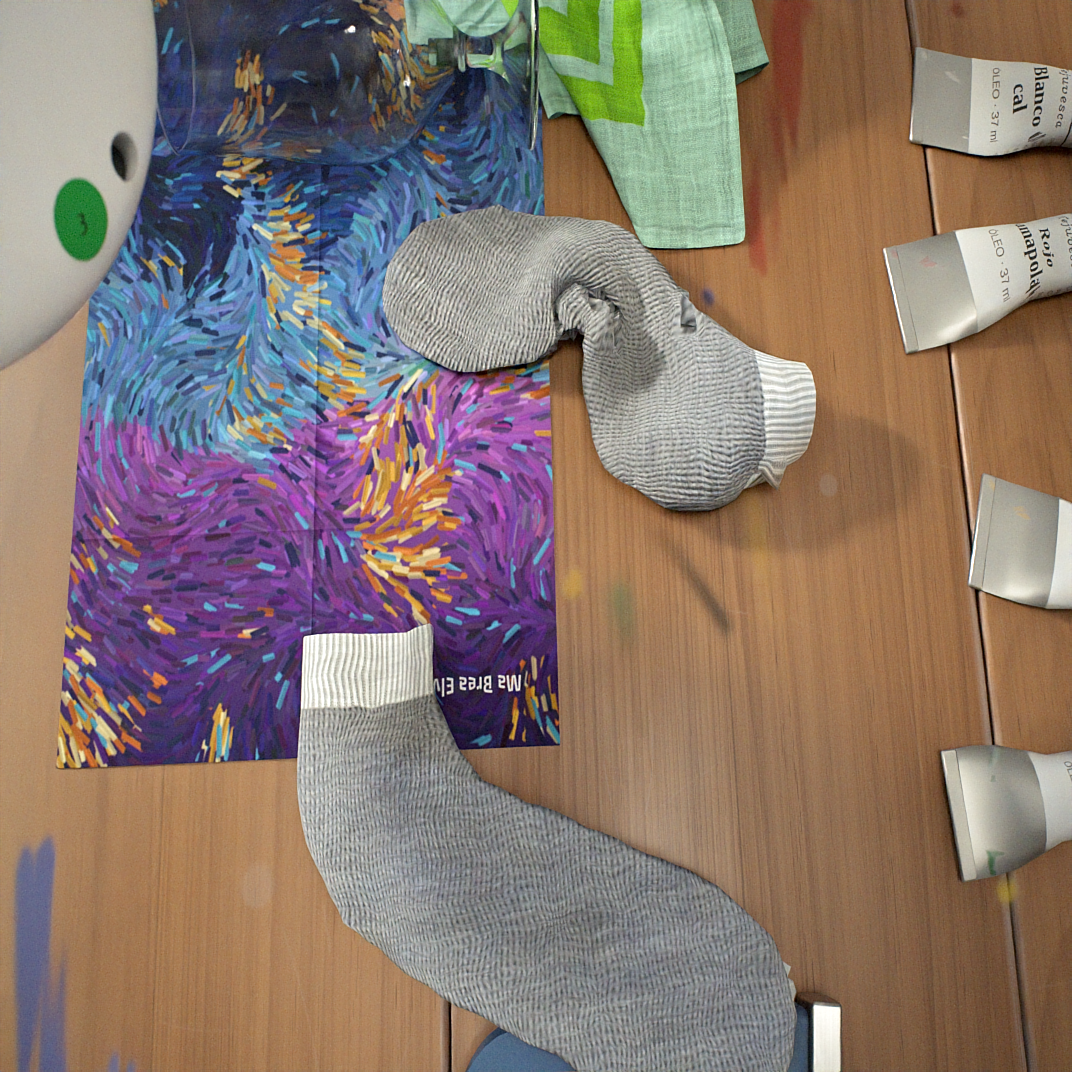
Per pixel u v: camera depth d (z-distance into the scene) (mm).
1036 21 458
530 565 403
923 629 400
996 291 416
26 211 154
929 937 376
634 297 408
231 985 371
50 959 372
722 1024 341
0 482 409
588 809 385
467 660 395
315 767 373
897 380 421
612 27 442
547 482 410
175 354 421
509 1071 346
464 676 394
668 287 406
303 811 375
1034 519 404
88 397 416
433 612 399
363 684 380
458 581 402
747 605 401
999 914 378
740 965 345
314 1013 369
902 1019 370
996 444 416
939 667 397
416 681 376
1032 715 393
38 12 155
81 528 405
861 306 428
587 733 391
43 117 156
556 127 444
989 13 459
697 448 386
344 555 404
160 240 431
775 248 433
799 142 444
